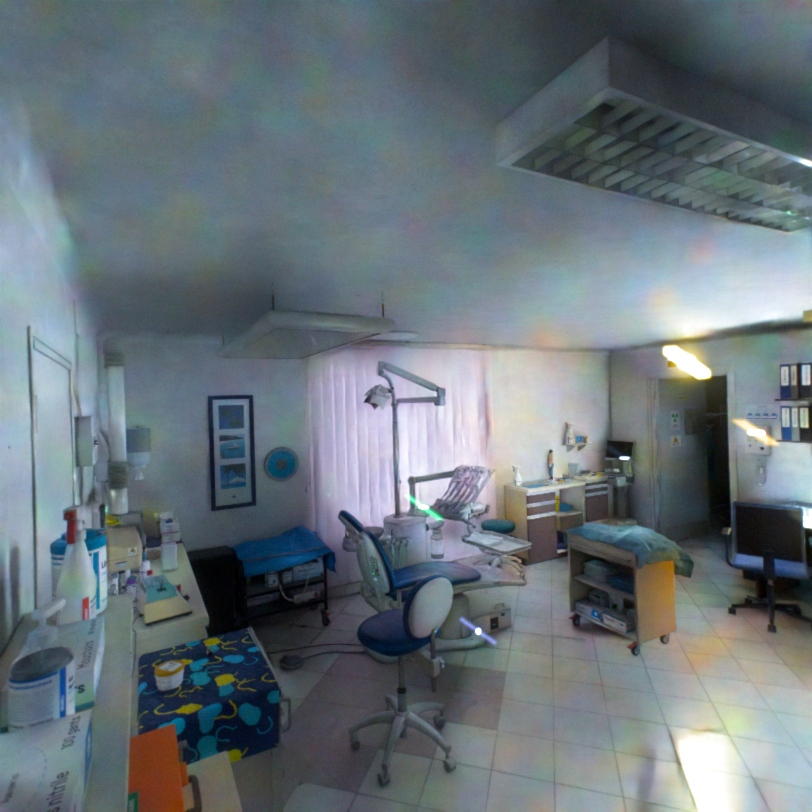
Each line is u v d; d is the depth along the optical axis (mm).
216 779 1350
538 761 2565
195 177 1335
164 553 3129
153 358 4009
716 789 2388
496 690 3171
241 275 2324
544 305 3297
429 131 1137
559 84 959
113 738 732
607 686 3198
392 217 1648
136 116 1060
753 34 885
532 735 2755
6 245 1146
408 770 2524
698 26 858
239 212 1575
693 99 977
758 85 1028
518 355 5847
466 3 785
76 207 1521
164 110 1040
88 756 655
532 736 2748
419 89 987
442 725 2830
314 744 2733
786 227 1668
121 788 638
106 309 3044
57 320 1861
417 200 1516
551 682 3247
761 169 1243
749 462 5160
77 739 630
